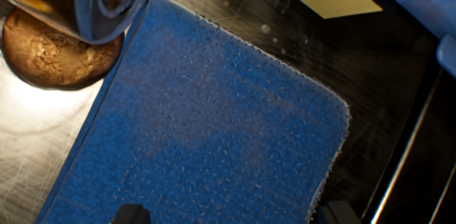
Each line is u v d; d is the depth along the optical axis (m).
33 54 0.174
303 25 0.232
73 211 0.194
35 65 0.177
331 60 0.235
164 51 0.198
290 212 0.215
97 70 0.187
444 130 0.251
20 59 0.177
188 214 0.206
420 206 0.247
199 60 0.202
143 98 0.201
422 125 0.247
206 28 0.205
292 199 0.215
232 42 0.206
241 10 0.225
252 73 0.207
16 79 0.203
